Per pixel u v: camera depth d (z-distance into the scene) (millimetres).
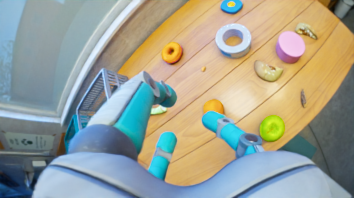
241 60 429
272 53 377
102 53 615
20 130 486
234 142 110
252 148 88
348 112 536
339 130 583
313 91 291
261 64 368
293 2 328
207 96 472
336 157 544
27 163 758
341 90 611
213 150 431
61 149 1049
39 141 737
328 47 255
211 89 468
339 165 494
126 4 505
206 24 517
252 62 409
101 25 523
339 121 598
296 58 302
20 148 563
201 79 492
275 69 359
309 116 291
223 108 438
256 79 397
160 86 106
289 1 338
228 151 406
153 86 86
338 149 550
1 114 283
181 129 500
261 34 401
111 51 641
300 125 304
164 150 151
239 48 391
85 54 594
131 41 663
